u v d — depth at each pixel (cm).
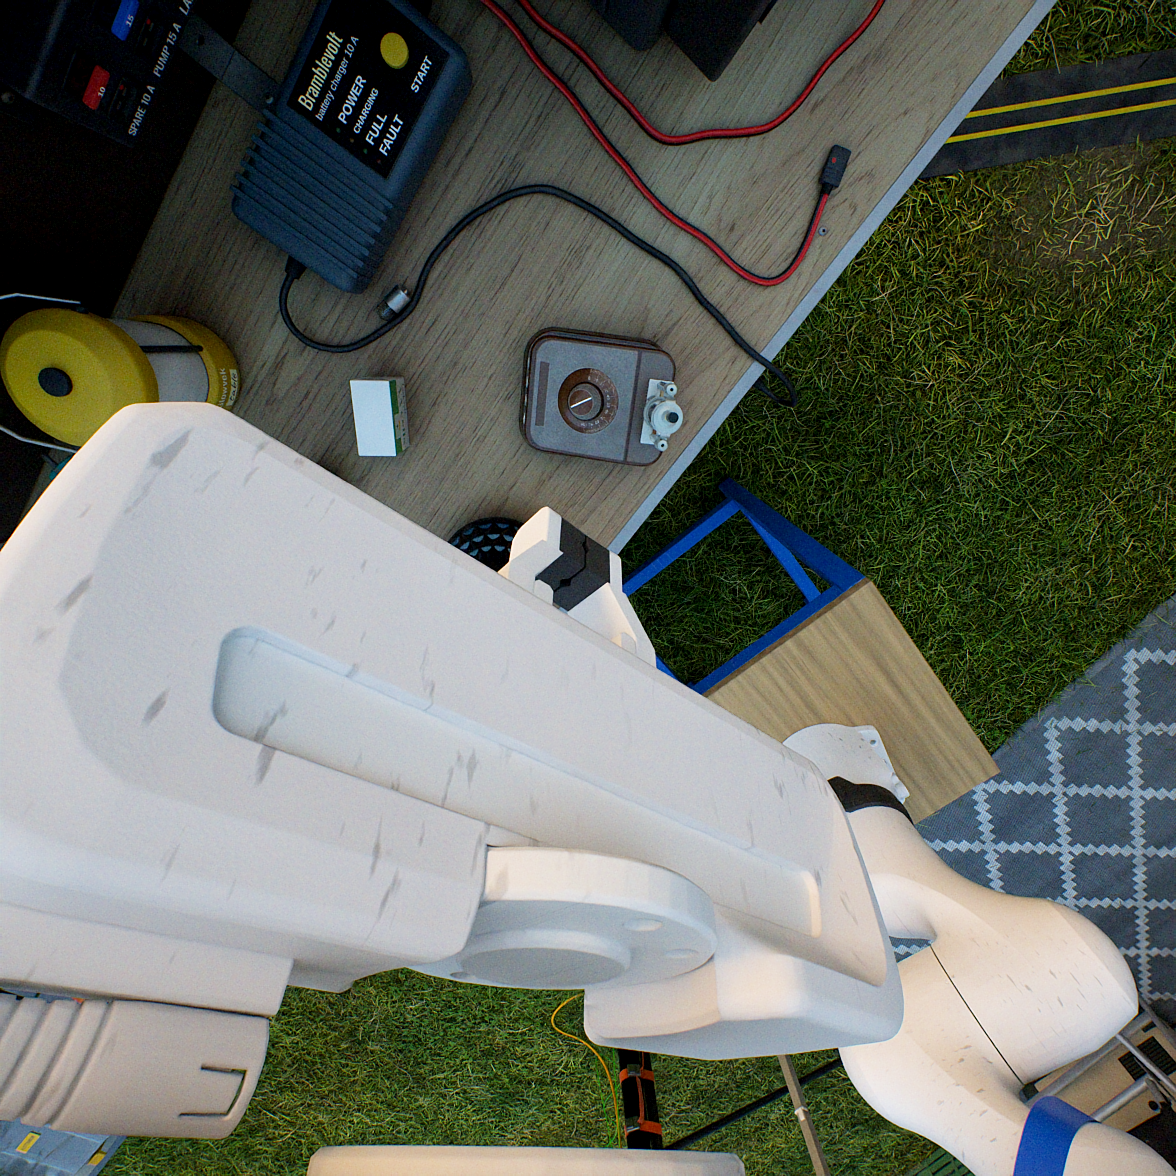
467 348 52.1
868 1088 51.3
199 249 48.1
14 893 6.2
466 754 10.1
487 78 45.2
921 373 127.6
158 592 7.8
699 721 15.1
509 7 43.8
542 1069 206.3
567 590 17.7
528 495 57.3
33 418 38.3
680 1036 12.1
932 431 133.0
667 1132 227.2
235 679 8.1
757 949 11.2
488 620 11.8
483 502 57.2
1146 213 119.4
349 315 50.5
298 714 8.5
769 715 80.4
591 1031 13.1
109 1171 211.6
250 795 7.3
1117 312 126.2
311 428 53.7
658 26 41.5
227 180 46.5
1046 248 120.3
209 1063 6.7
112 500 8.0
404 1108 208.7
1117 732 168.1
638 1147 166.9
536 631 12.6
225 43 42.3
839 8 45.1
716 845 13.4
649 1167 6.9
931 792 87.4
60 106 30.0
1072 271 122.5
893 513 139.5
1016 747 167.5
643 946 10.4
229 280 49.0
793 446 132.2
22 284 39.7
